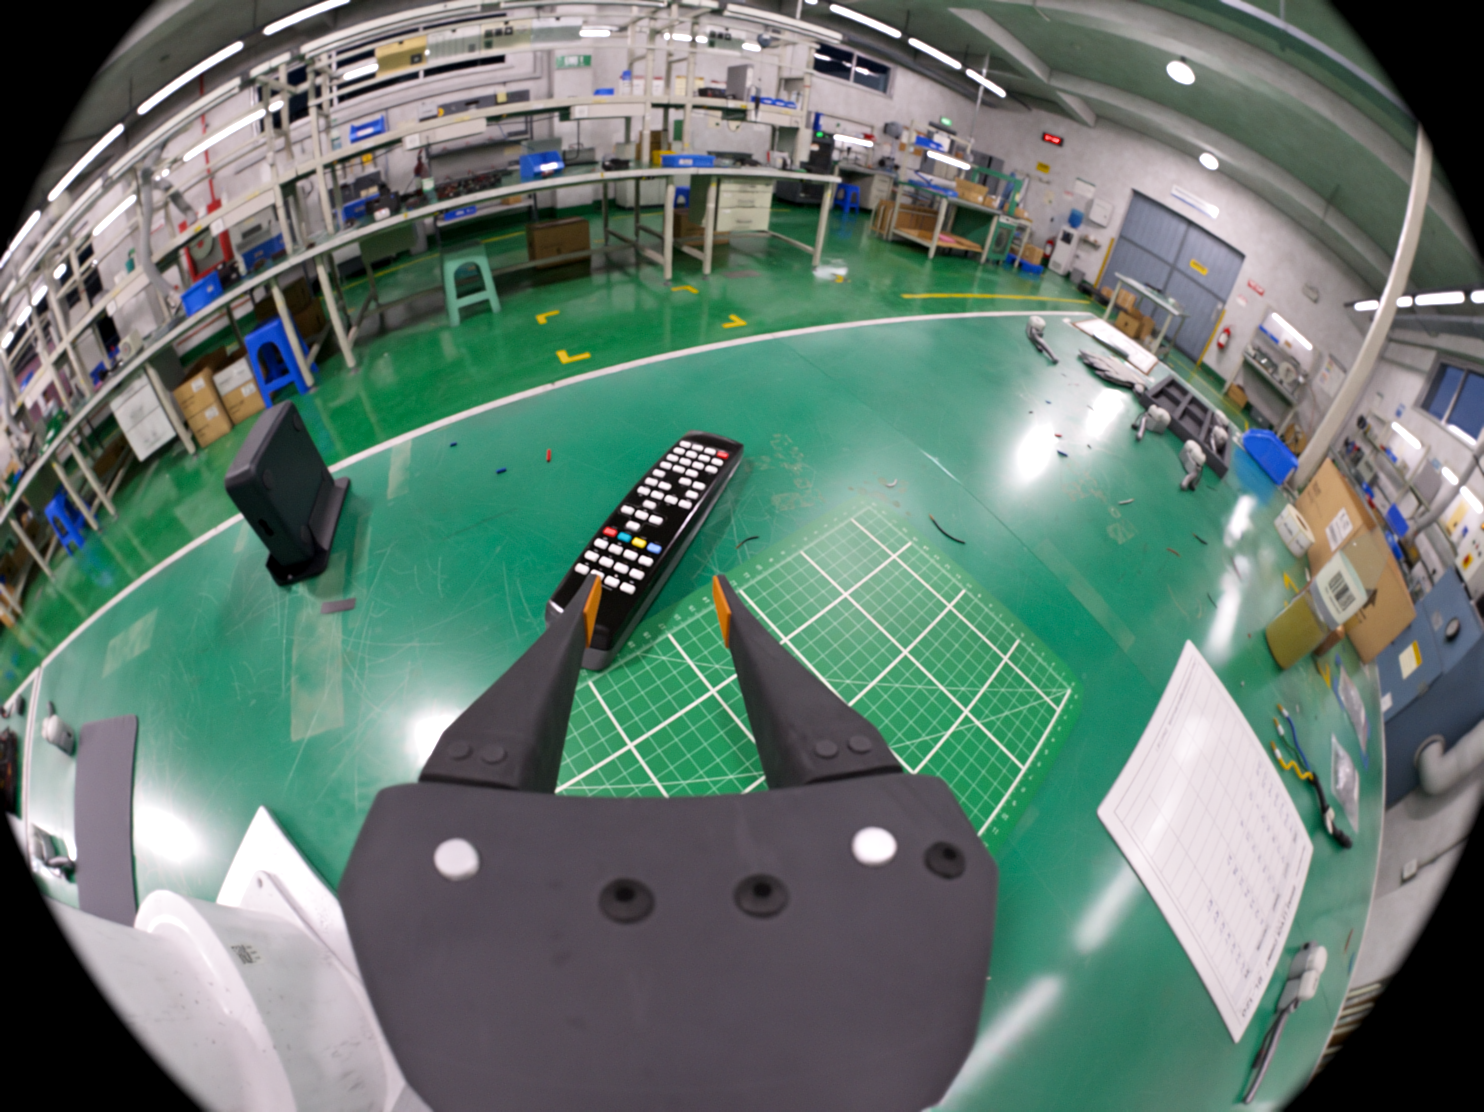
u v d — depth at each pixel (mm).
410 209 1586
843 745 76
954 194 4216
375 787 160
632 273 2922
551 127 3695
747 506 316
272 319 1471
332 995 62
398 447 329
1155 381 712
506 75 2952
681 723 210
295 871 107
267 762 144
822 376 451
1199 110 1720
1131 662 249
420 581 247
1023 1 1560
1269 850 121
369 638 214
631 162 2266
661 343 2154
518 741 69
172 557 205
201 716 139
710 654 236
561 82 3214
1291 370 3071
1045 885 155
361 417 1633
